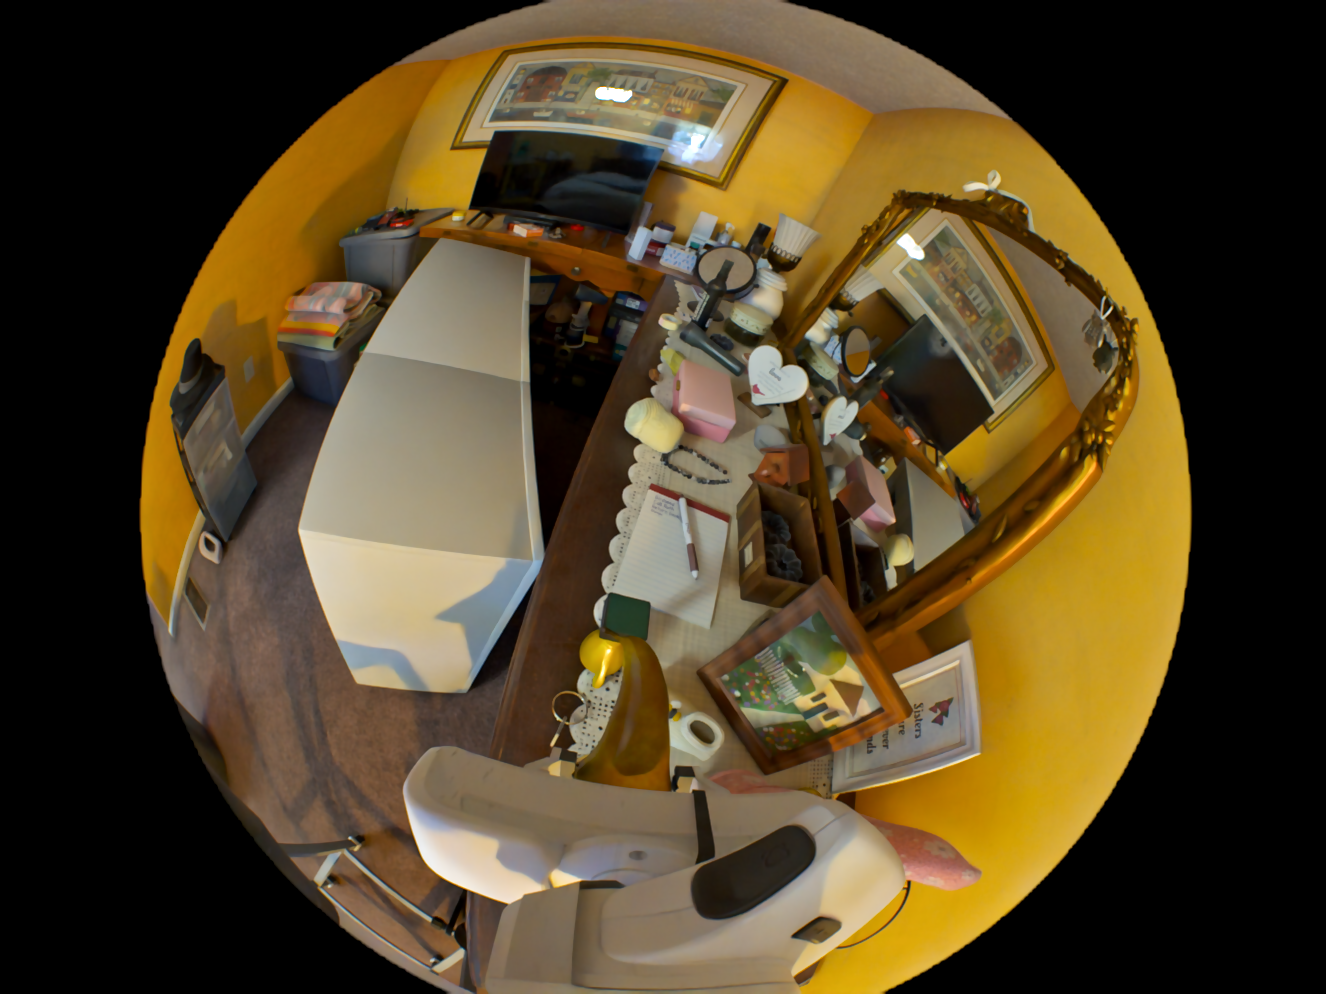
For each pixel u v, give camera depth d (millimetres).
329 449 407
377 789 675
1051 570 273
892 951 112
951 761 292
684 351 919
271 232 449
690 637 491
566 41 531
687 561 553
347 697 804
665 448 652
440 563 467
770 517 633
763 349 817
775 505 644
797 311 1320
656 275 1302
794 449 644
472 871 89
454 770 138
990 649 334
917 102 376
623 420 692
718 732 384
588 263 1301
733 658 421
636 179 1131
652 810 148
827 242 1168
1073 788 87
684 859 106
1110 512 185
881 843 60
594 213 1253
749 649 406
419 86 461
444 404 581
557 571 485
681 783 199
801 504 638
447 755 147
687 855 107
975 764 270
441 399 583
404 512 442
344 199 854
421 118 795
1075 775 99
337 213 887
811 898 50
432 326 671
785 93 828
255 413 1021
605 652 387
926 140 475
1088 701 144
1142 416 109
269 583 831
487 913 192
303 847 176
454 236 1159
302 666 766
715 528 606
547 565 491
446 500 492
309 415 1273
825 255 1165
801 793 170
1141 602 102
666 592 513
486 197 1151
